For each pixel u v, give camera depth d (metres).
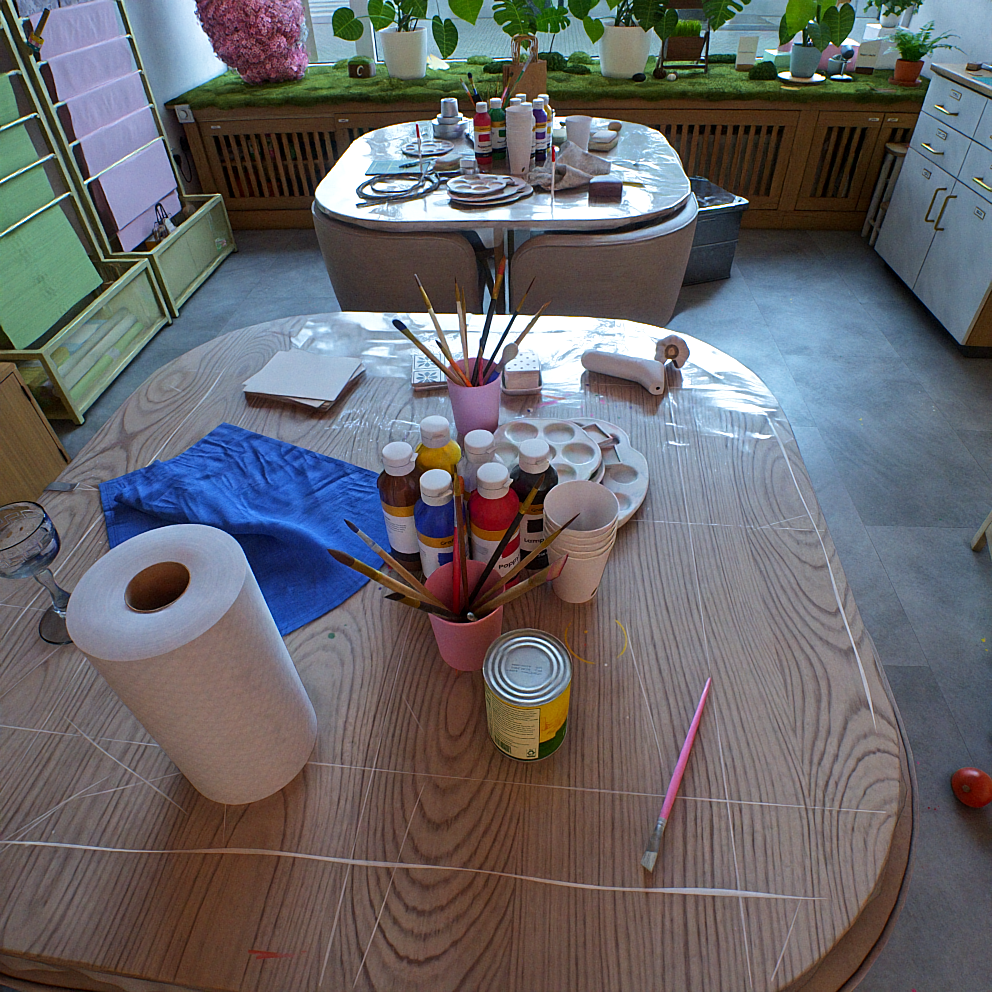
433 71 3.516
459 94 3.100
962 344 2.397
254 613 0.472
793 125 3.102
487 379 0.919
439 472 0.639
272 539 0.801
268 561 0.775
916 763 1.316
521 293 1.664
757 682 0.641
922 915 1.111
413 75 3.386
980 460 2.017
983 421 2.166
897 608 1.607
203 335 2.737
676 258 1.674
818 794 0.557
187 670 0.430
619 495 0.824
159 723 0.464
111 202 2.666
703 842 0.532
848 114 3.049
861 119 3.059
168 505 0.833
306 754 0.588
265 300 2.964
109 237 2.865
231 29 3.134
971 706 1.404
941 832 1.213
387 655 0.676
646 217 1.603
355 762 0.591
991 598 1.619
